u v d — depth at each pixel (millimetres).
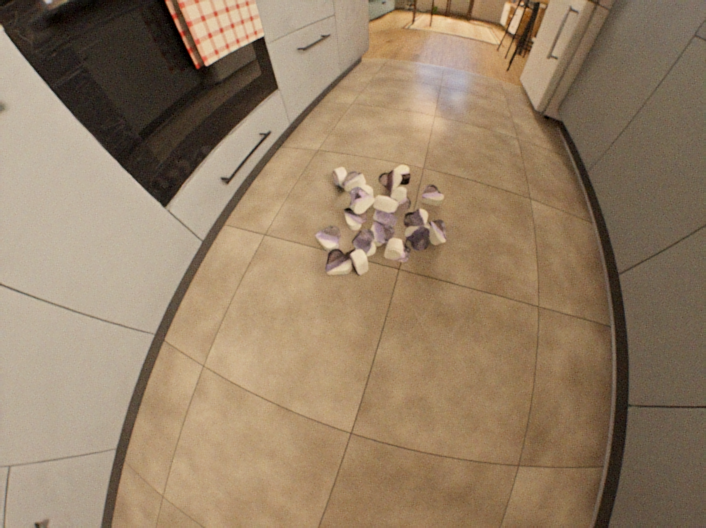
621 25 354
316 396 499
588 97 642
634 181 444
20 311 156
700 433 137
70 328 248
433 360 527
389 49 1554
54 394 203
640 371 334
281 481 406
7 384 120
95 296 299
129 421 418
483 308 577
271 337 564
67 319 242
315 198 759
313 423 471
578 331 525
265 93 617
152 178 376
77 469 211
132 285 386
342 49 955
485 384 492
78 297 263
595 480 331
